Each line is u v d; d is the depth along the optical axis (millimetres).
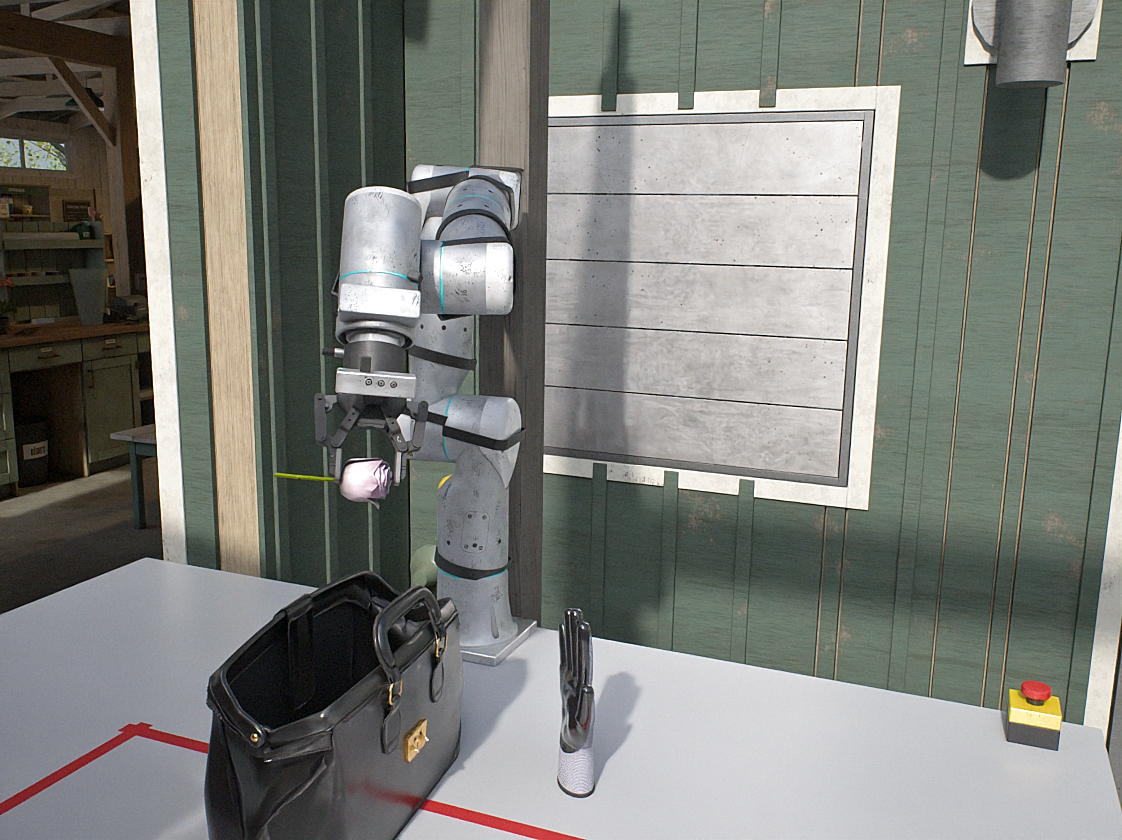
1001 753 1441
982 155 2250
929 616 2464
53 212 13334
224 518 2395
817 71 2350
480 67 1811
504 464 1688
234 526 2387
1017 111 2210
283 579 2425
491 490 1694
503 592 1752
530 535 1971
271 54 2221
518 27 1771
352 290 1191
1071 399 2266
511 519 1943
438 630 1265
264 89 2209
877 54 2296
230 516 2387
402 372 1231
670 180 2509
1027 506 2338
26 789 1307
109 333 6328
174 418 2391
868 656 2538
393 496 2891
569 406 2715
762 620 2627
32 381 6371
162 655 1711
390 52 2679
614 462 2702
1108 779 1378
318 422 1194
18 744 1418
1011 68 1989
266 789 1093
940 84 2247
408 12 2714
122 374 6502
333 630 1366
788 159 2394
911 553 2443
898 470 2433
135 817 1251
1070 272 2224
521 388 1887
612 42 2508
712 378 2553
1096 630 2321
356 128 2564
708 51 2436
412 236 1261
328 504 2573
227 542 2404
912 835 1243
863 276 2383
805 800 1314
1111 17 2116
